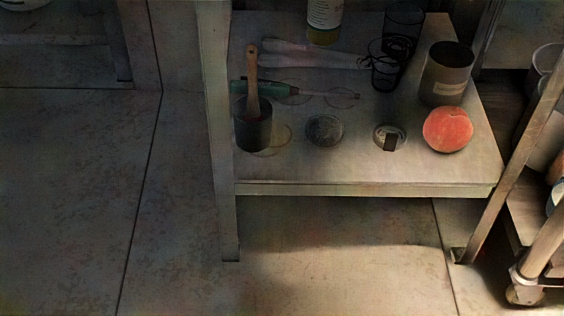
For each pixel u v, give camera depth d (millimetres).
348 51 1186
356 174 953
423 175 953
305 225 1195
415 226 1196
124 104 1448
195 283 1098
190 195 1247
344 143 1002
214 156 891
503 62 1405
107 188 1258
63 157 1321
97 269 1117
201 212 1215
